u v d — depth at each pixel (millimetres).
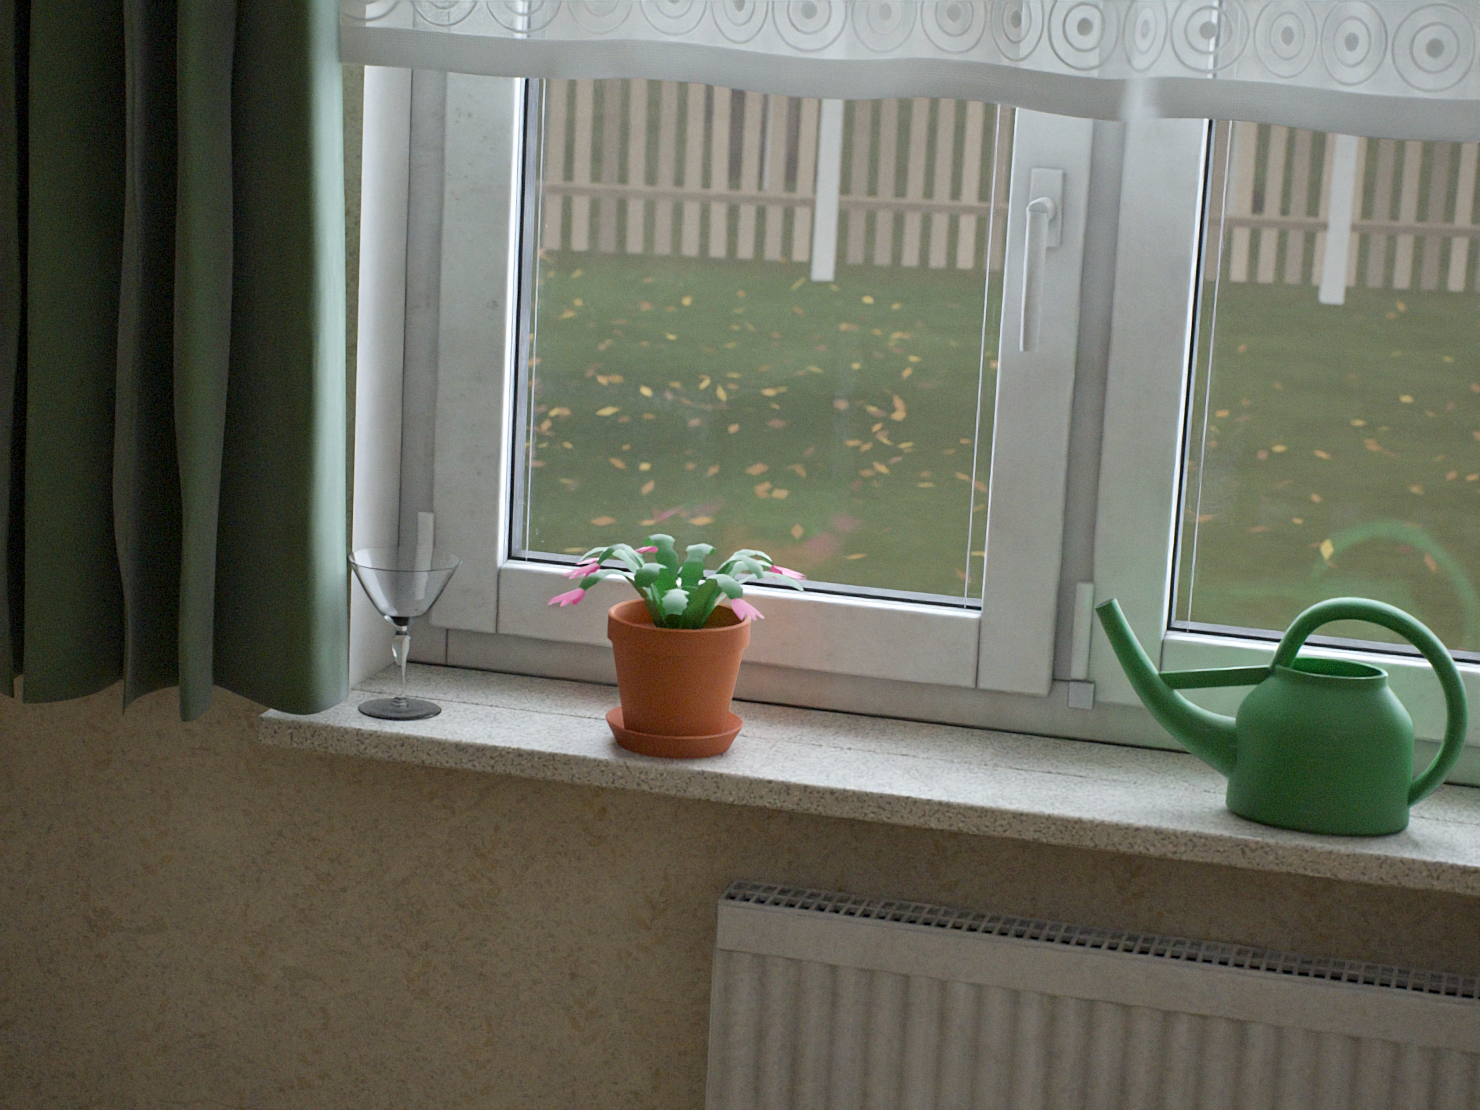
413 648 3164
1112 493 2933
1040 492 2950
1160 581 2937
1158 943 2852
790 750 2922
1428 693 2894
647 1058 3053
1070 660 2996
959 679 3004
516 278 3067
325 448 2849
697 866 3002
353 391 2999
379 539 3098
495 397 3068
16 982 3213
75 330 2840
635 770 2859
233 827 3118
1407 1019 2753
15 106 2785
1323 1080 2784
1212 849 2737
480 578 3108
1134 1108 2833
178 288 2778
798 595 3039
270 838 3110
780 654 3044
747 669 3079
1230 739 2783
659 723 2873
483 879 3061
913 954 2857
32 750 3158
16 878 3190
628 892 3025
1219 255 2894
